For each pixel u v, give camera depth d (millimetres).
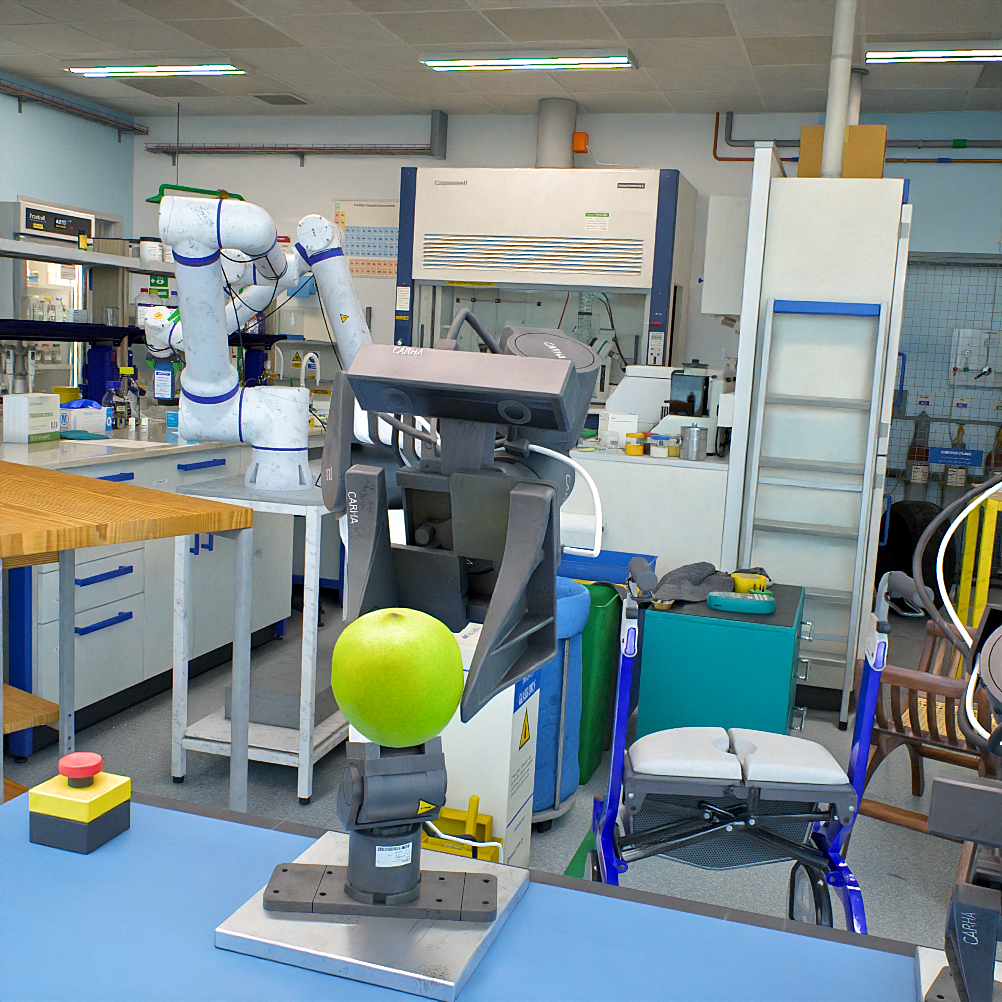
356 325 3828
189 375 3125
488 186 7249
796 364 4185
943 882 2921
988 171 7177
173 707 3252
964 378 7338
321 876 1012
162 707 3929
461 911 967
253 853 1110
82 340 4492
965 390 7365
